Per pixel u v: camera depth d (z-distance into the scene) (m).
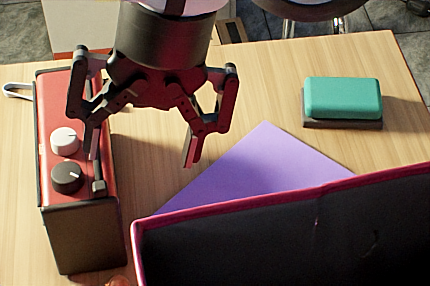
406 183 0.564
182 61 0.597
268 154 0.918
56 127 0.803
